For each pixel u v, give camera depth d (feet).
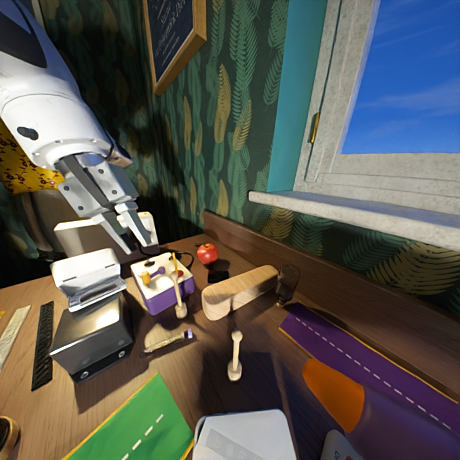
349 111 1.050
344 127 1.089
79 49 2.249
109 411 0.497
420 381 0.585
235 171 1.450
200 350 0.711
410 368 0.647
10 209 2.376
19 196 1.589
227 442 0.421
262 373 0.633
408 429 0.200
